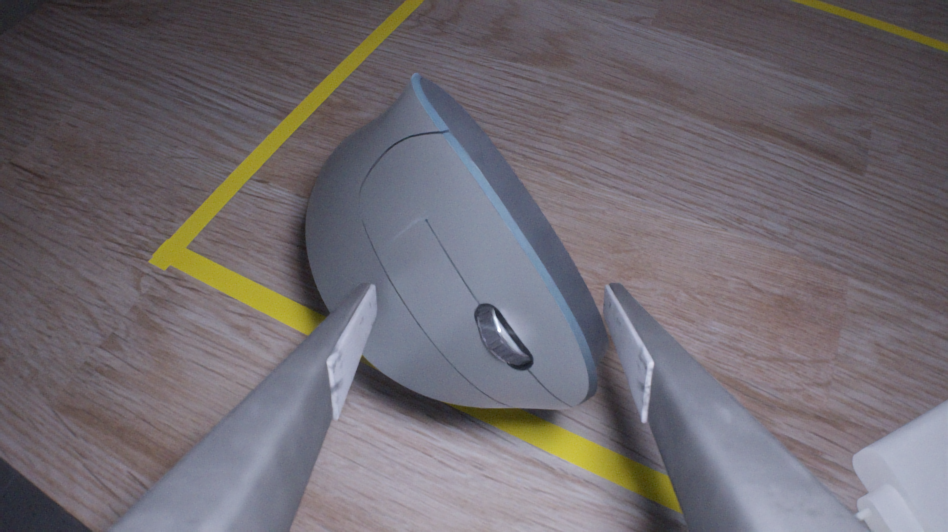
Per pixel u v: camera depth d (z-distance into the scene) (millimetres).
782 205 371
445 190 147
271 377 115
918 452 257
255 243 360
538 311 145
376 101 429
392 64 452
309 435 111
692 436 98
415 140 148
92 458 286
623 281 341
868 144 402
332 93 435
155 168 397
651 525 268
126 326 329
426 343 171
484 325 153
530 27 477
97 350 320
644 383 126
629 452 287
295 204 376
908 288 336
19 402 303
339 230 184
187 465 87
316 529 269
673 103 425
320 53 462
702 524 91
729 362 312
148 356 318
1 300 339
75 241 363
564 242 357
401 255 165
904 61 457
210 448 91
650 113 419
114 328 328
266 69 453
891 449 259
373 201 168
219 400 304
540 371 154
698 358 314
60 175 396
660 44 464
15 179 396
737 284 339
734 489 82
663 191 378
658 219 366
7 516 225
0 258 357
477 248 148
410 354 176
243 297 339
